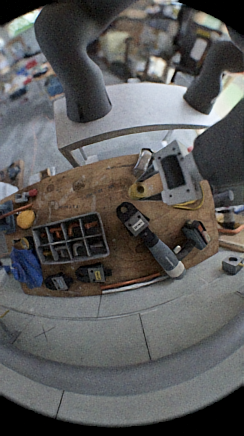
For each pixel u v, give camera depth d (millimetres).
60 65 121
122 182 397
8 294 347
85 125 375
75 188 397
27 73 1372
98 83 229
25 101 1392
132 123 375
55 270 383
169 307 233
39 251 356
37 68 429
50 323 219
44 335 163
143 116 377
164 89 391
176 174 160
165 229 390
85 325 223
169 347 109
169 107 382
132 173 399
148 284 380
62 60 105
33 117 1353
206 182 398
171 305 238
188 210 393
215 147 87
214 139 84
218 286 214
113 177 398
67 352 121
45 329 188
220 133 75
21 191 397
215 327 101
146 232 338
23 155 1314
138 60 920
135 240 388
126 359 104
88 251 359
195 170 137
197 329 123
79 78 183
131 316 242
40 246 351
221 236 487
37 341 134
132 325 206
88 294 378
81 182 397
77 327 214
